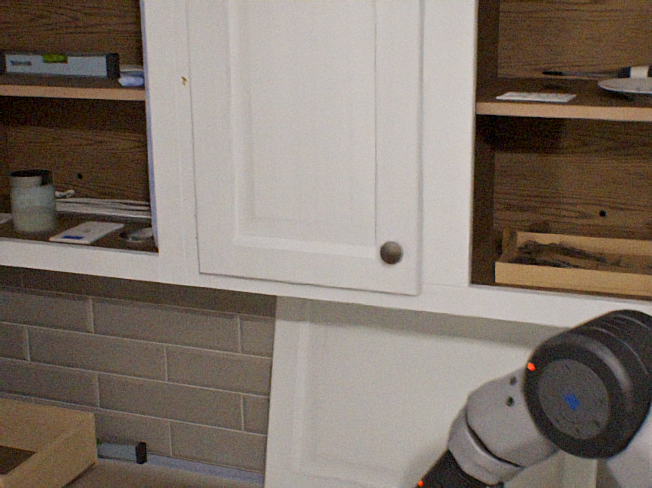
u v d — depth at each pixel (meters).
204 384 1.918
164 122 1.461
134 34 1.788
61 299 1.988
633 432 0.821
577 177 1.574
